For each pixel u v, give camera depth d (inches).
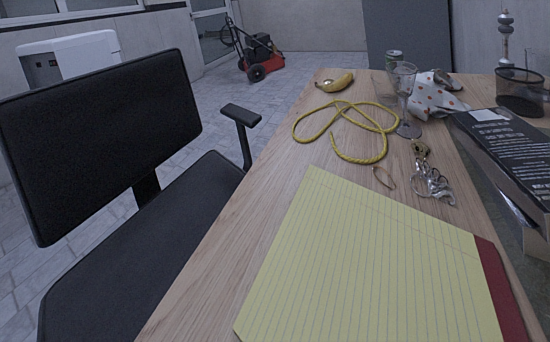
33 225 17.62
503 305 7.59
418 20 53.86
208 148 53.90
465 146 12.93
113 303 15.92
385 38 58.65
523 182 9.10
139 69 25.50
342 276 9.03
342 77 26.62
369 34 60.55
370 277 8.86
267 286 9.10
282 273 9.44
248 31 145.60
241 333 7.92
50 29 61.42
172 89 28.33
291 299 8.59
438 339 7.11
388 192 12.52
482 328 7.19
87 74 21.83
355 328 7.61
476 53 39.13
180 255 18.47
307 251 10.10
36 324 26.25
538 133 11.21
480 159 11.54
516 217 9.14
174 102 28.31
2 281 31.53
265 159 16.62
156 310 9.09
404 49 56.87
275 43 136.36
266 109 68.30
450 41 53.55
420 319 7.58
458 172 13.05
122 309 15.53
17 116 17.70
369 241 10.10
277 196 13.38
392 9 56.27
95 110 21.83
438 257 9.14
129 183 23.20
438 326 7.37
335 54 112.90
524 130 11.59
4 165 51.92
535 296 7.79
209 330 8.28
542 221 8.08
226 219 12.46
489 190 11.38
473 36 39.64
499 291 7.92
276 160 16.34
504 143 11.12
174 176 46.47
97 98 22.05
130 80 24.61
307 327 7.81
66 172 19.32
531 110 16.38
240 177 25.62
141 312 15.23
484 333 7.08
